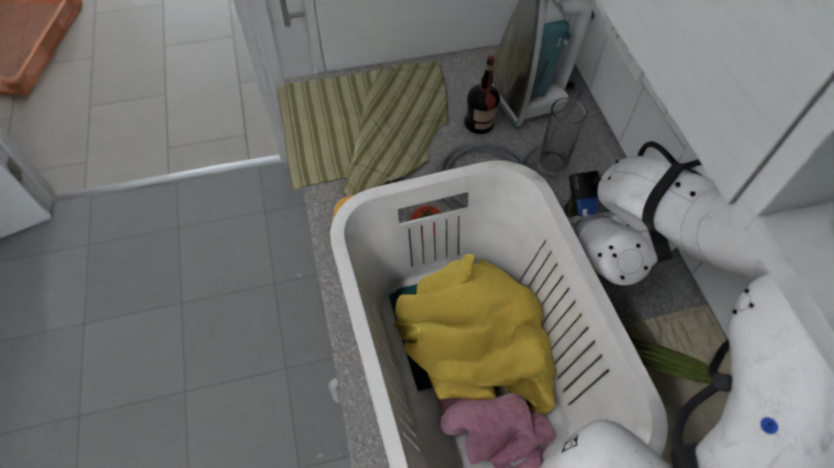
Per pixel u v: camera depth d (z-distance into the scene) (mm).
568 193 1080
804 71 309
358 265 837
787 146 331
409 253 932
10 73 2480
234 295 1954
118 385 1788
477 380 815
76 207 2128
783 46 320
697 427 859
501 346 838
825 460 387
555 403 872
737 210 382
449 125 1163
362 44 1207
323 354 1851
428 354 827
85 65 2513
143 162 2242
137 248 2042
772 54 328
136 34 2622
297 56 1826
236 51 2576
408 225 884
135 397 1769
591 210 915
